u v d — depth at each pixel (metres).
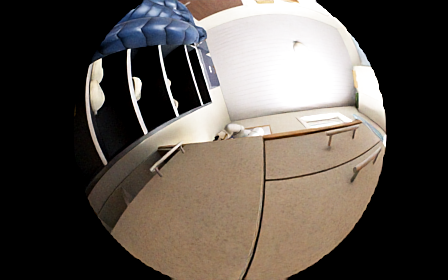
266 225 0.089
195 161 0.266
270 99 1.685
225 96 1.905
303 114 1.396
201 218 0.107
